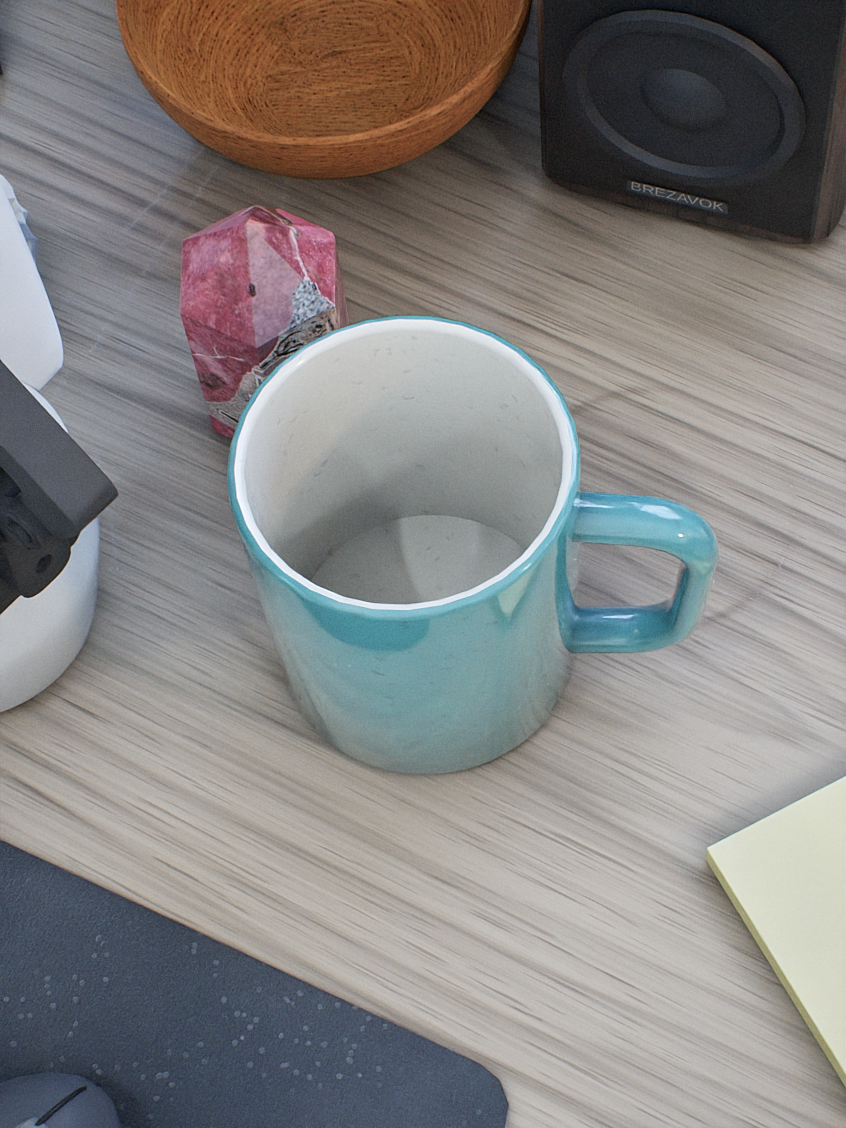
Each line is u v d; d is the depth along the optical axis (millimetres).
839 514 616
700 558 528
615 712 593
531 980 561
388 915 571
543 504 573
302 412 550
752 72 587
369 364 549
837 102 595
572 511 514
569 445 519
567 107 627
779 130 603
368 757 581
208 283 581
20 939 570
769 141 609
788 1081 546
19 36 711
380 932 569
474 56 670
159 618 613
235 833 583
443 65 679
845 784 571
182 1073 552
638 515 523
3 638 555
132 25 647
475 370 546
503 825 580
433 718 552
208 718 599
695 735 589
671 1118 543
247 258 575
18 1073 554
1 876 578
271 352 586
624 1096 546
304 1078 550
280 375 532
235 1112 547
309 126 678
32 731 600
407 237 667
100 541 625
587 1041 553
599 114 623
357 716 558
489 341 533
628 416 634
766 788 581
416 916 570
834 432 628
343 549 613
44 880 577
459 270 660
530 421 546
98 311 661
